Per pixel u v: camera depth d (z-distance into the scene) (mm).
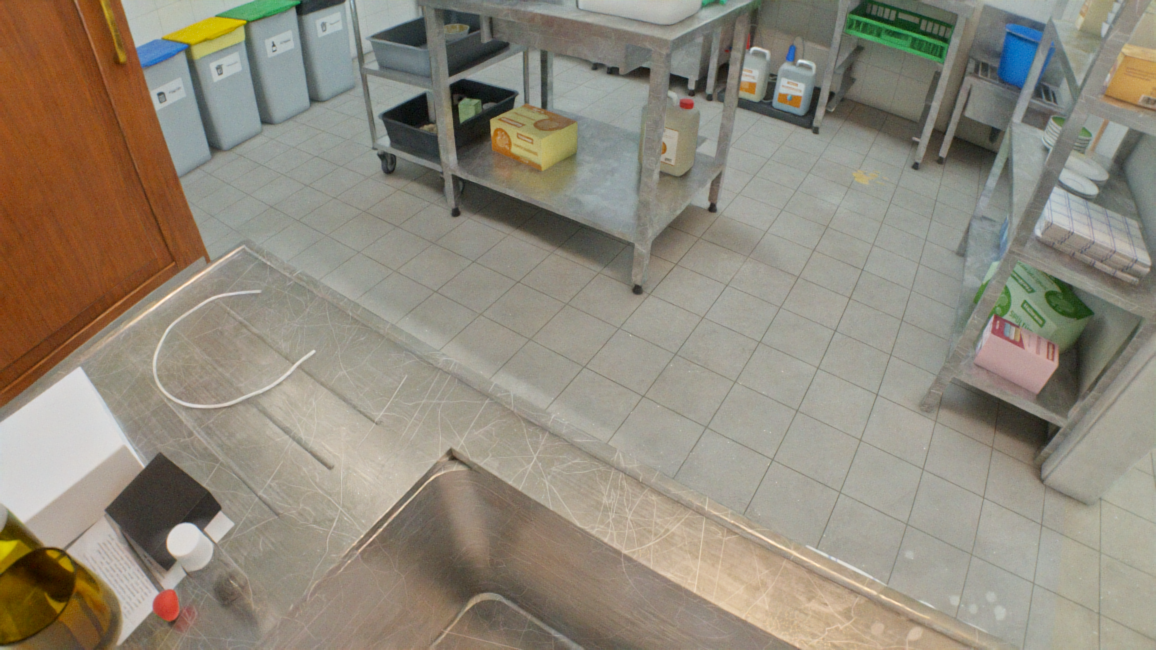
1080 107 1010
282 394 602
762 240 2300
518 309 1996
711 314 1991
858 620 436
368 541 504
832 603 449
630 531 502
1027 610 1209
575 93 3292
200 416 576
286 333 667
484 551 671
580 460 554
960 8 2200
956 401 1716
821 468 1555
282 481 526
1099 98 984
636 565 488
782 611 447
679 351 1867
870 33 2640
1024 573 1283
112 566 443
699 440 1626
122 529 471
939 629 420
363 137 2908
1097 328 1508
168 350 643
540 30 1776
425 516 571
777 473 1546
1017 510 1421
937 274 2179
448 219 2371
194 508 465
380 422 580
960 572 1306
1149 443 1210
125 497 463
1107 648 1119
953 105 3012
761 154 2818
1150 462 1503
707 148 2841
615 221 1973
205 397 594
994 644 400
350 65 3302
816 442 1617
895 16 2831
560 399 1726
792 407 1708
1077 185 1407
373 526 500
